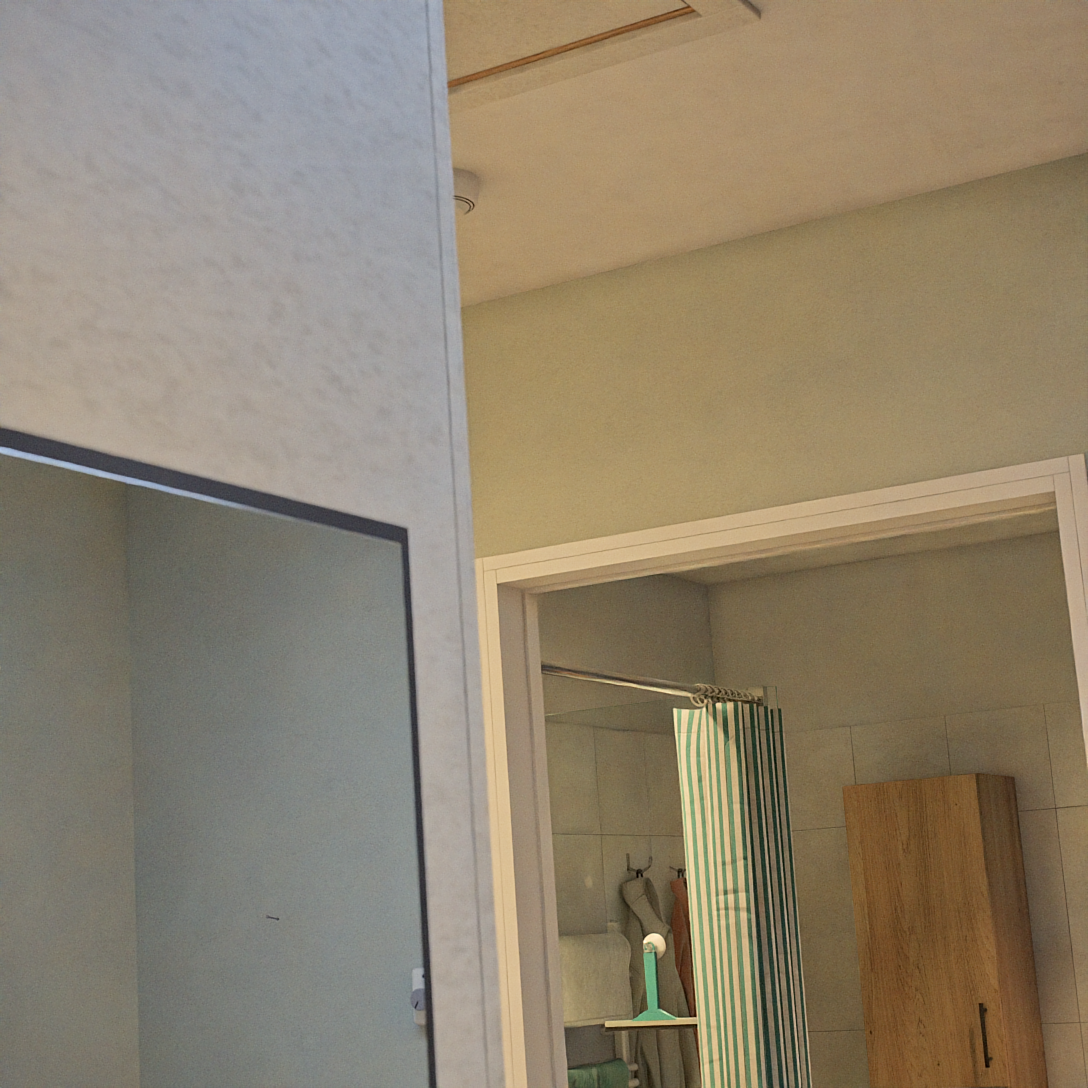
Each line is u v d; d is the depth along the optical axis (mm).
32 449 785
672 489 3112
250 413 917
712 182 2870
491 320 3330
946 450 2893
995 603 5855
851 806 5612
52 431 800
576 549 3179
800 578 6181
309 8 1013
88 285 832
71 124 839
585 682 5530
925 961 5443
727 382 3090
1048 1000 5613
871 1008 5501
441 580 1038
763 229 3081
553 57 2415
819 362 3015
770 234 3088
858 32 2410
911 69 2527
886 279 2979
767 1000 4049
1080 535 2771
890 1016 5471
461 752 1029
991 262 2899
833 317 3014
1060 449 2808
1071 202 2850
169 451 862
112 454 826
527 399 3272
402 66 1085
